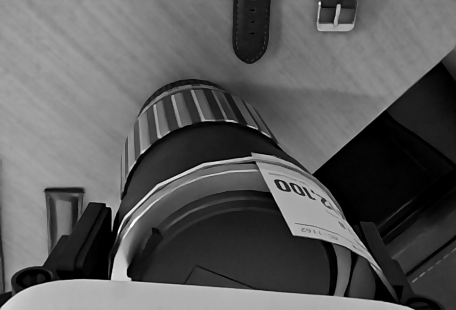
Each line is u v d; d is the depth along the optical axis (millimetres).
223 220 156
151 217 158
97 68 267
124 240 160
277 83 285
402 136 420
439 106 579
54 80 266
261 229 159
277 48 277
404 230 345
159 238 155
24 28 254
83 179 290
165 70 273
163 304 113
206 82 272
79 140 281
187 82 268
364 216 380
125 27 261
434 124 587
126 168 213
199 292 118
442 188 348
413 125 584
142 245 157
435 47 290
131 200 171
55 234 297
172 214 158
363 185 403
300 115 294
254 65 279
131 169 206
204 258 160
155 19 262
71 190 289
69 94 270
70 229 297
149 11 260
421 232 336
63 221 294
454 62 452
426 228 336
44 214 295
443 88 571
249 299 117
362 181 407
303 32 275
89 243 160
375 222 369
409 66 292
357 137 450
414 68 293
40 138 277
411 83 297
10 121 271
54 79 266
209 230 156
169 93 255
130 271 159
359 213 386
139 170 201
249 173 157
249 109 231
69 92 270
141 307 112
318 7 268
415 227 341
